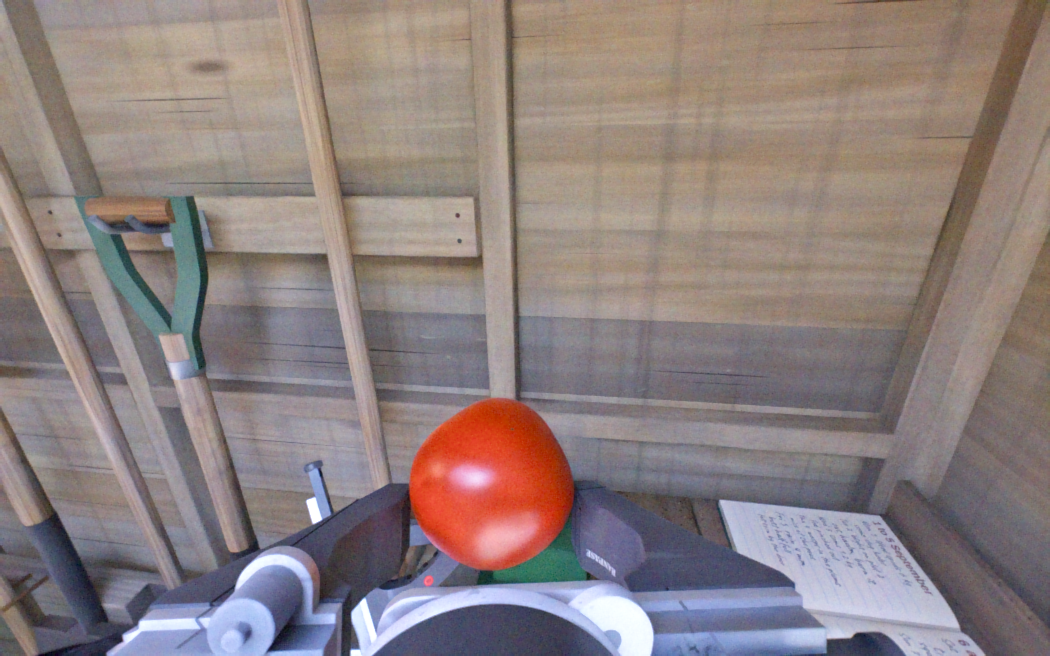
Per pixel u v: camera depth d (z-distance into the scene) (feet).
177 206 1.609
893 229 1.671
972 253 1.550
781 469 2.121
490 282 1.835
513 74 1.644
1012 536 1.580
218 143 1.902
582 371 2.067
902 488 1.887
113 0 1.739
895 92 1.507
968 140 1.535
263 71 1.761
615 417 1.999
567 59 1.602
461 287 1.997
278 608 0.278
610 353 2.013
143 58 1.805
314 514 1.010
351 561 0.440
